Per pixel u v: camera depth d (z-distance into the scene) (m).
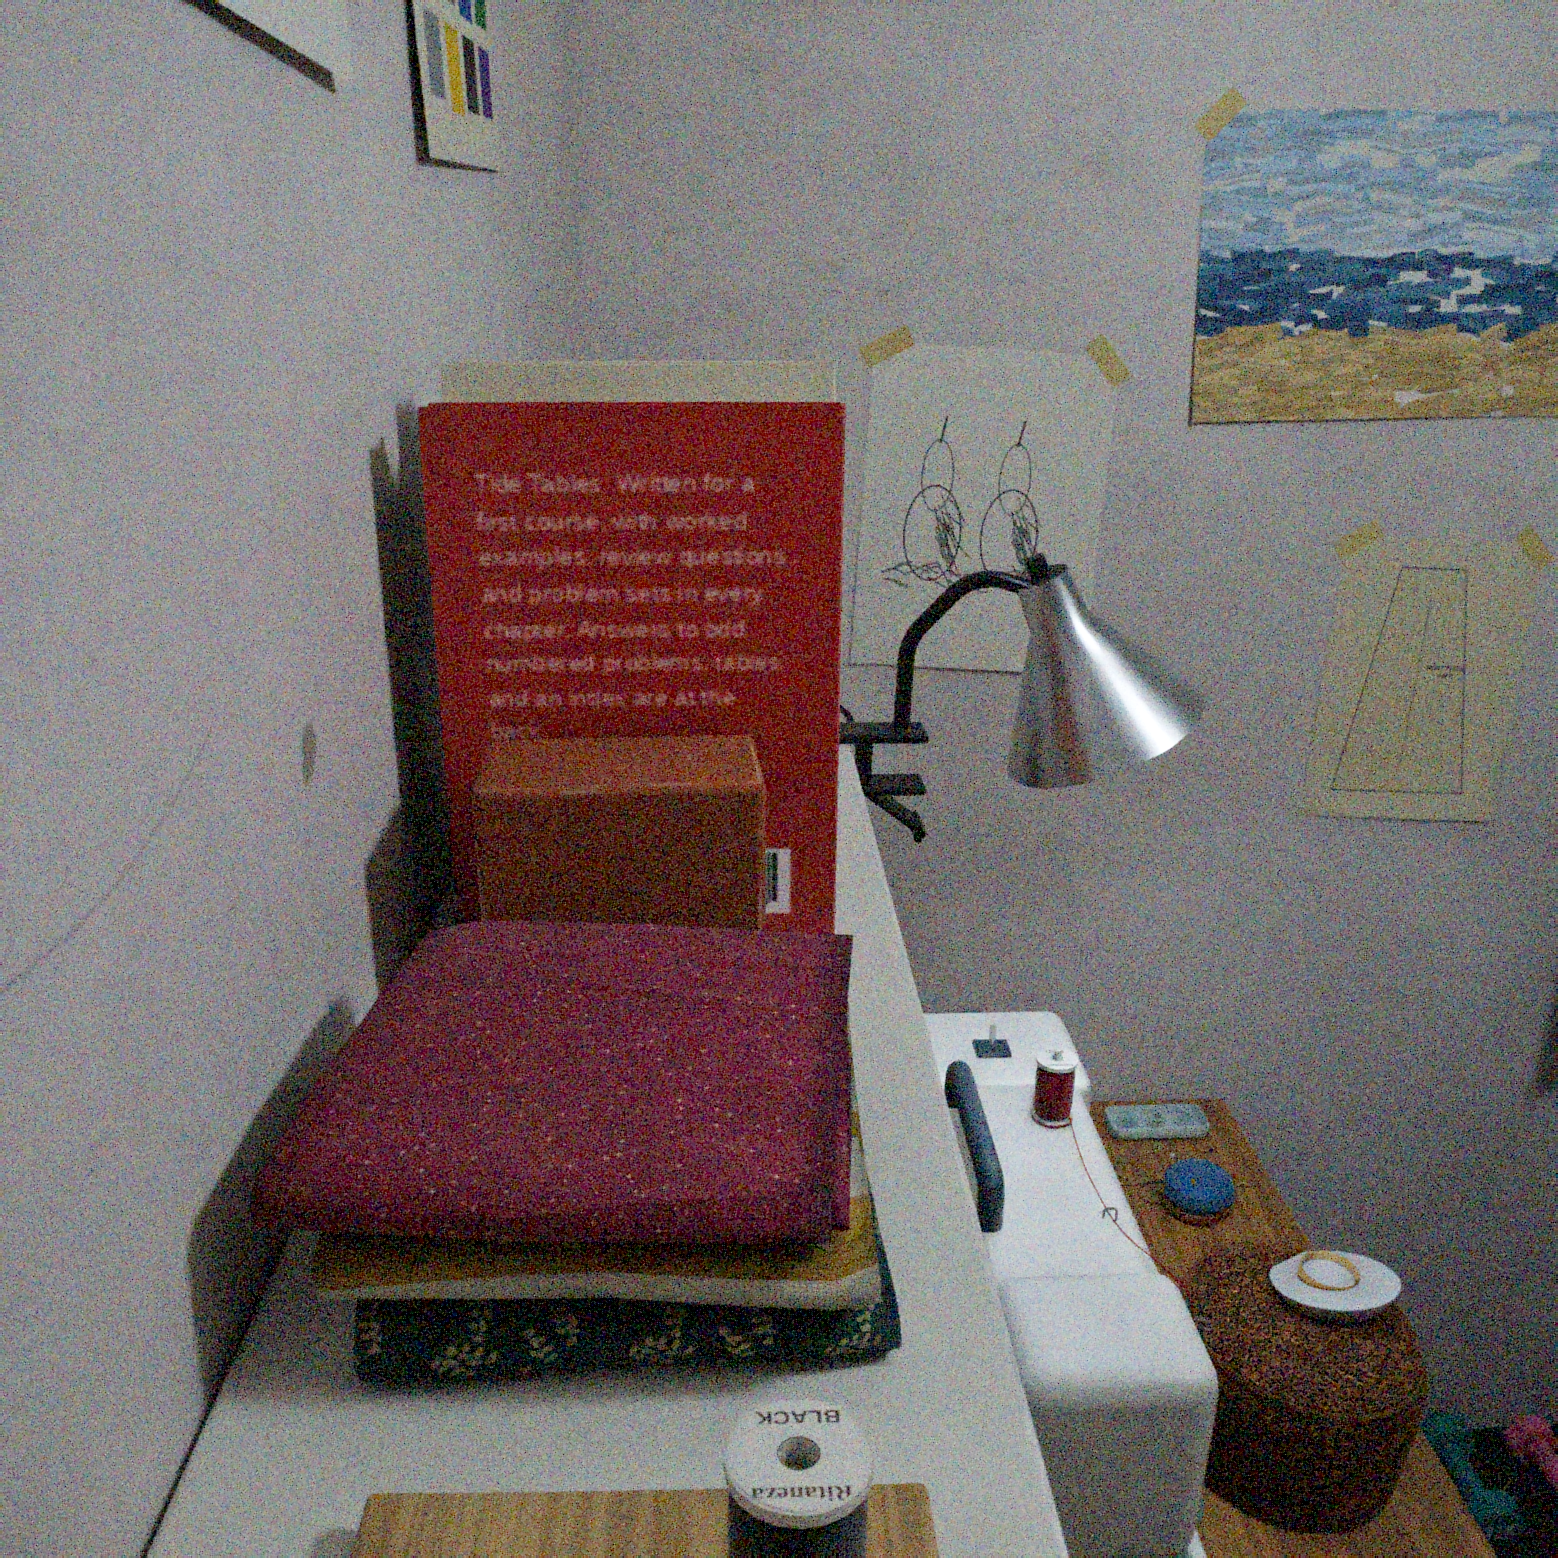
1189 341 1.193
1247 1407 0.906
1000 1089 0.938
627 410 0.480
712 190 1.137
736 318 1.173
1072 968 1.400
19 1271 0.238
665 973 0.400
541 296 0.945
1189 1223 1.239
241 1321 0.349
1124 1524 0.708
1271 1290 0.966
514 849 0.466
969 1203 0.397
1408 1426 0.890
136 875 0.292
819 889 0.545
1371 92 1.127
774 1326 0.329
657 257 1.153
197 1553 0.280
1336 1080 1.460
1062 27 1.103
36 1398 0.243
